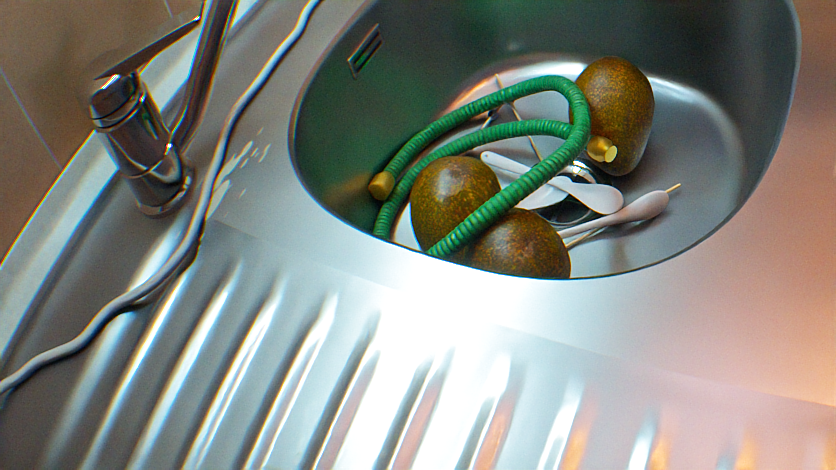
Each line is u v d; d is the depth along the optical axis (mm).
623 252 568
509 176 610
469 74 665
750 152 630
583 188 587
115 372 288
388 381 324
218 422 287
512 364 339
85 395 271
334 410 306
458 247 448
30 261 299
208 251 356
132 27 390
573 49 694
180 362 302
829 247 401
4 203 280
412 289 358
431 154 596
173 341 312
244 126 422
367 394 317
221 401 294
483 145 630
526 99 671
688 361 348
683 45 670
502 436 314
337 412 305
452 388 328
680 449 320
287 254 361
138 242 346
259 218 374
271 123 426
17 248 290
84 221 343
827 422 332
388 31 556
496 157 600
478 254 454
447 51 636
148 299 326
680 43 670
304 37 488
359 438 300
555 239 480
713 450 322
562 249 483
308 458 287
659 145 647
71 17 325
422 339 342
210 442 278
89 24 344
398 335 342
